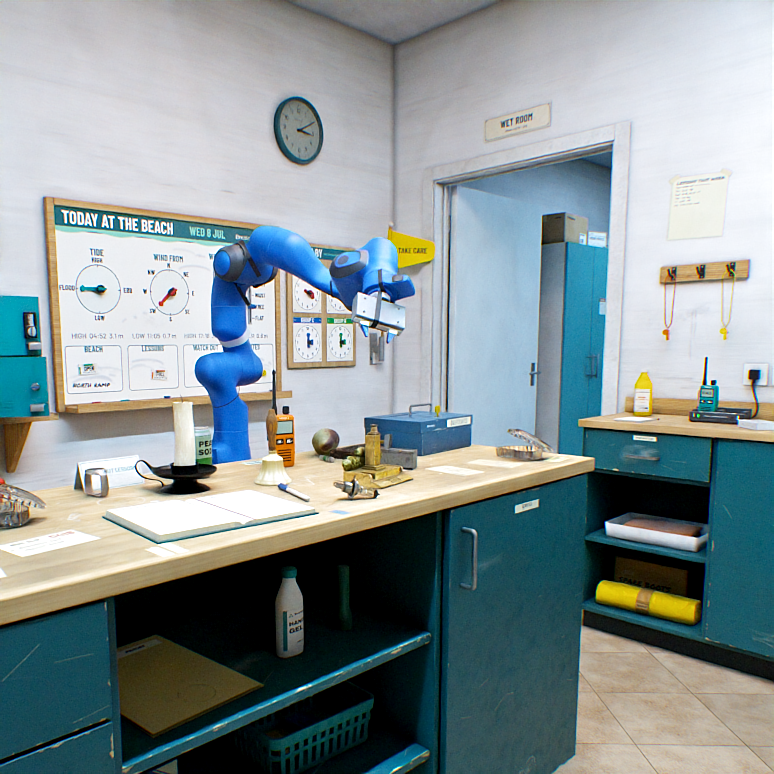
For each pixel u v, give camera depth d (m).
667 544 2.808
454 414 2.054
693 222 2.941
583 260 4.760
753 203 2.778
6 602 0.858
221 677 1.287
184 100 3.146
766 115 2.717
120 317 3.019
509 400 4.507
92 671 0.944
